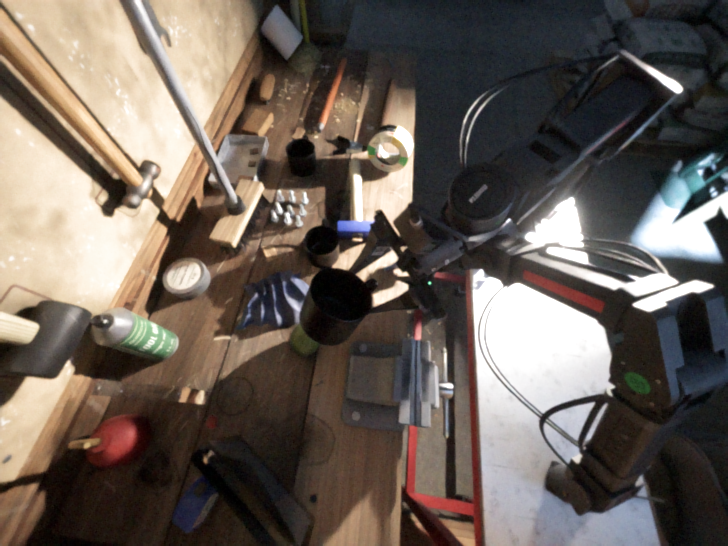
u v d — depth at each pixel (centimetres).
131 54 52.4
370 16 313.1
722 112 190.1
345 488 52.8
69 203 44.6
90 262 49.1
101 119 48.1
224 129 89.7
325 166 88.8
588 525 51.5
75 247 46.3
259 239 76.5
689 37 181.6
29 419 42.8
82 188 46.3
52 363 38.5
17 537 45.0
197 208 80.5
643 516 52.2
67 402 50.0
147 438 54.5
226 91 88.4
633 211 198.6
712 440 121.4
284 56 110.2
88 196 47.4
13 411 40.6
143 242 62.4
